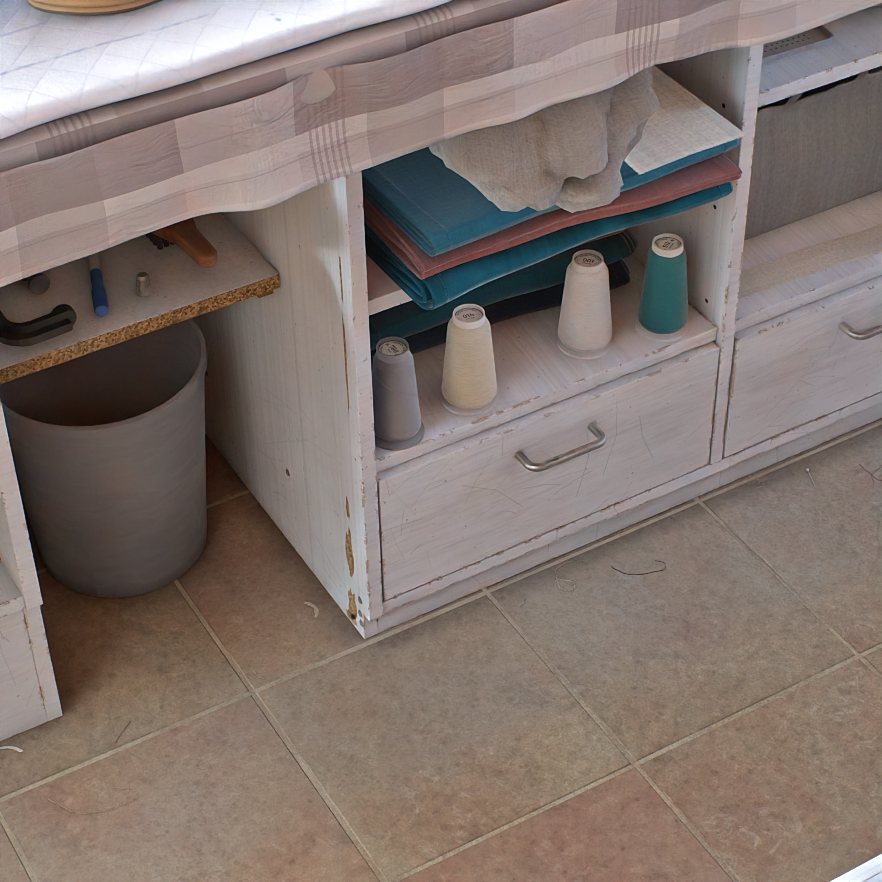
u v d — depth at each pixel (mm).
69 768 2097
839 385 2407
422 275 1885
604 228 1994
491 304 2235
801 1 1739
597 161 1768
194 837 2022
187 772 2089
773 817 2030
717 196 2037
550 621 2252
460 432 2115
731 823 2025
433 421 2119
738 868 1981
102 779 2083
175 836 2024
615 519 2350
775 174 2320
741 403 2326
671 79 2073
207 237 2115
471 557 2228
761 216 2357
